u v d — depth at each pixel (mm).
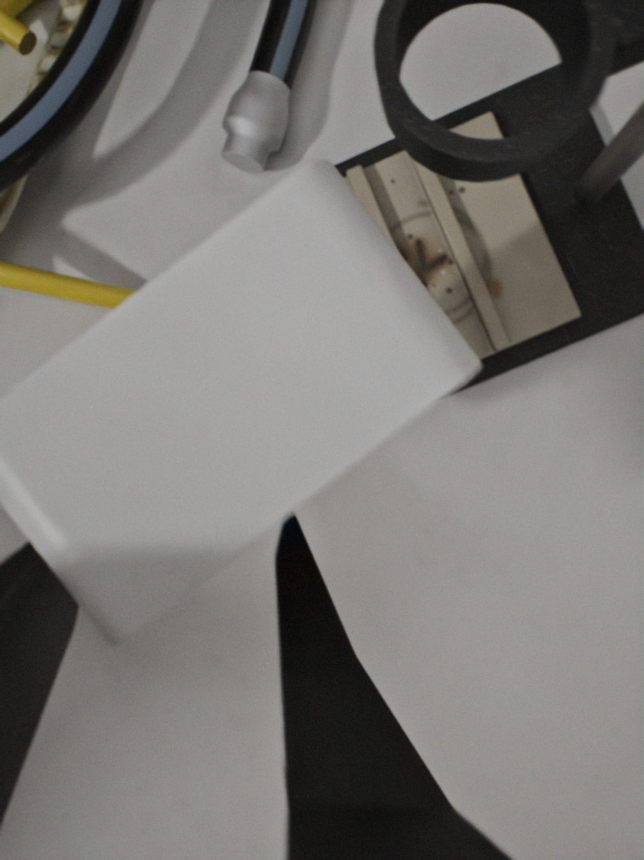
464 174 109
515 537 243
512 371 243
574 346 241
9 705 99
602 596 241
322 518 249
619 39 100
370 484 248
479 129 232
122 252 255
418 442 246
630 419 240
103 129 256
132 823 256
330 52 248
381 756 69
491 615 244
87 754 257
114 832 257
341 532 249
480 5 243
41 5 251
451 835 58
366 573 248
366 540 248
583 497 241
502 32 243
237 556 252
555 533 242
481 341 232
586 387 241
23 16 251
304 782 67
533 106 234
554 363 242
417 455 246
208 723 253
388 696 247
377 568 248
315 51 249
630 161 193
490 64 243
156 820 255
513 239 231
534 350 234
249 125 228
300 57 237
